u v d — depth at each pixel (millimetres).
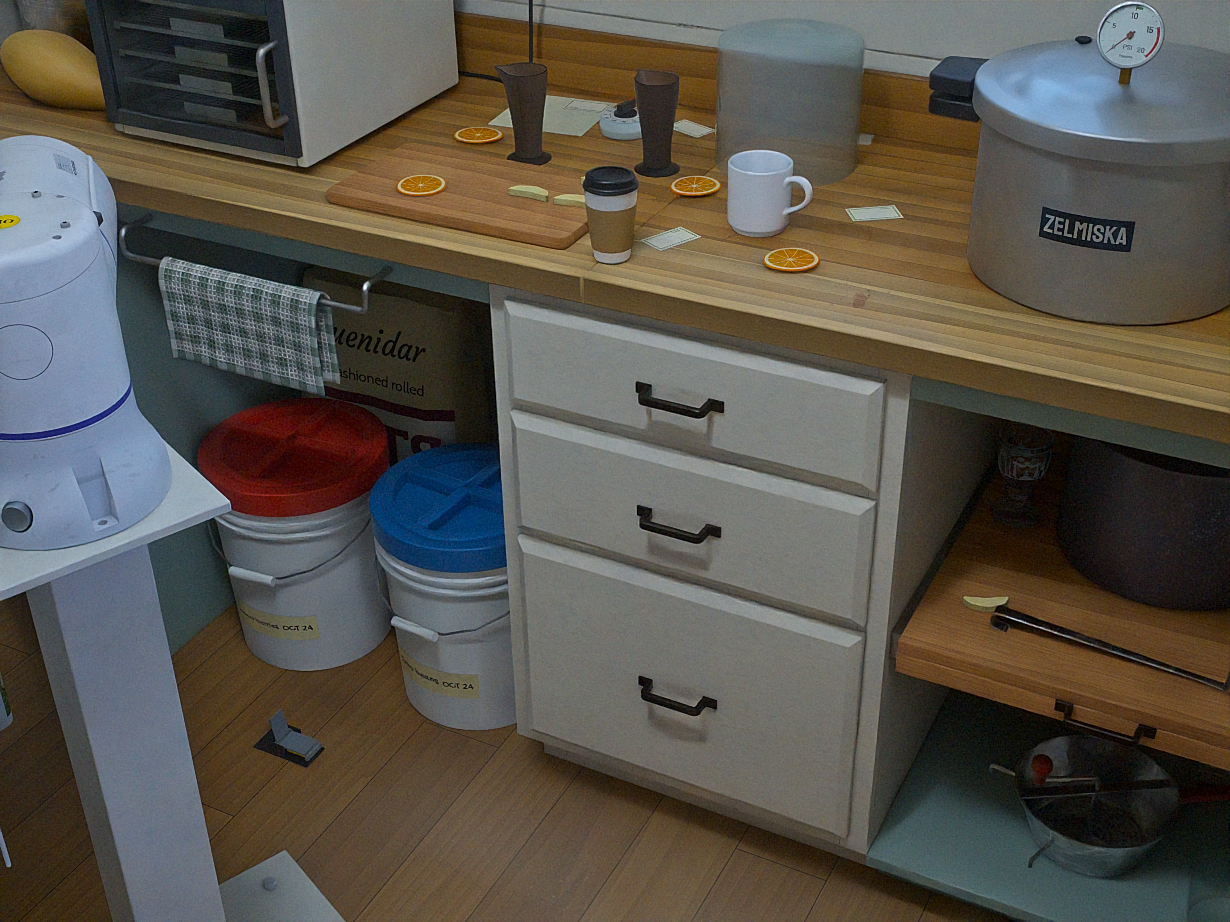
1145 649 1931
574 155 2197
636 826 2346
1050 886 2105
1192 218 1667
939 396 1757
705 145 2221
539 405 2015
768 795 2160
